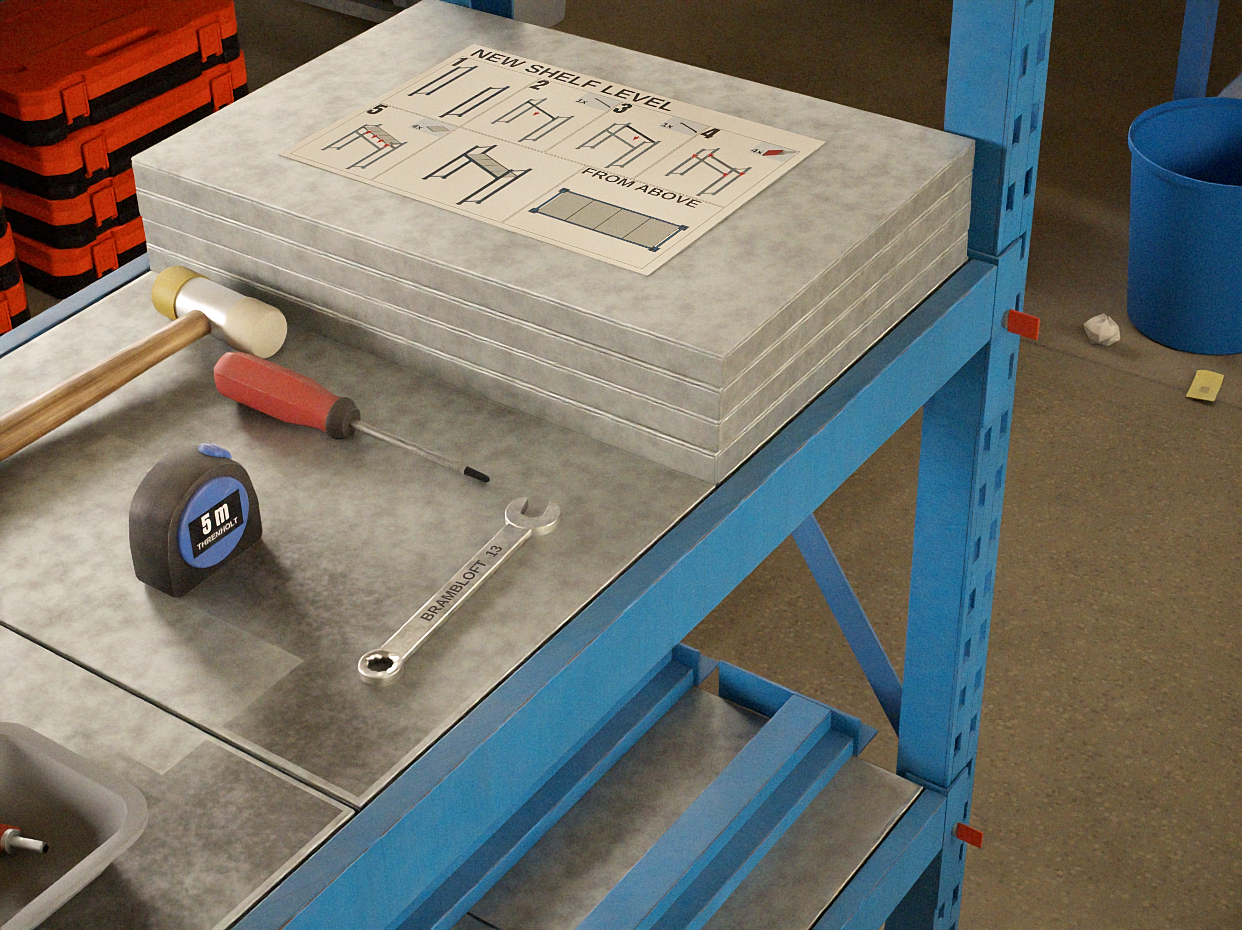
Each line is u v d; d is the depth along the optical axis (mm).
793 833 1675
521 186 1335
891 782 1720
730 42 4062
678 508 1196
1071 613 2614
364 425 1251
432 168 1358
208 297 1342
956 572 1585
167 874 969
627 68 1481
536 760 1092
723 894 1607
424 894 1591
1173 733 2430
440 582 1145
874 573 2689
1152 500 2805
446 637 1106
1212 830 2301
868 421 1317
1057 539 2739
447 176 1349
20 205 3252
